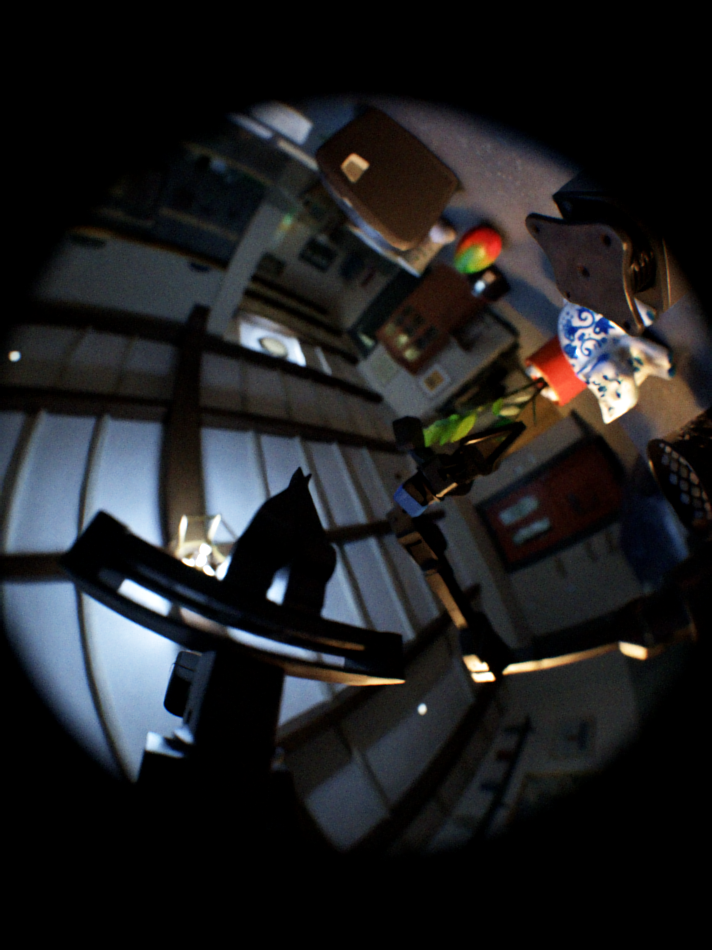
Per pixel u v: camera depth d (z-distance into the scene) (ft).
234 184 3.949
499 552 12.462
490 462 0.824
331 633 0.294
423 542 1.126
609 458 8.071
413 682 6.196
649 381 0.538
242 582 0.261
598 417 6.888
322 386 12.461
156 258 4.857
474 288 1.300
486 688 7.419
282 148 1.108
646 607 0.635
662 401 0.514
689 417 0.391
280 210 5.102
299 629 0.271
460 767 4.824
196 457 5.010
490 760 5.002
